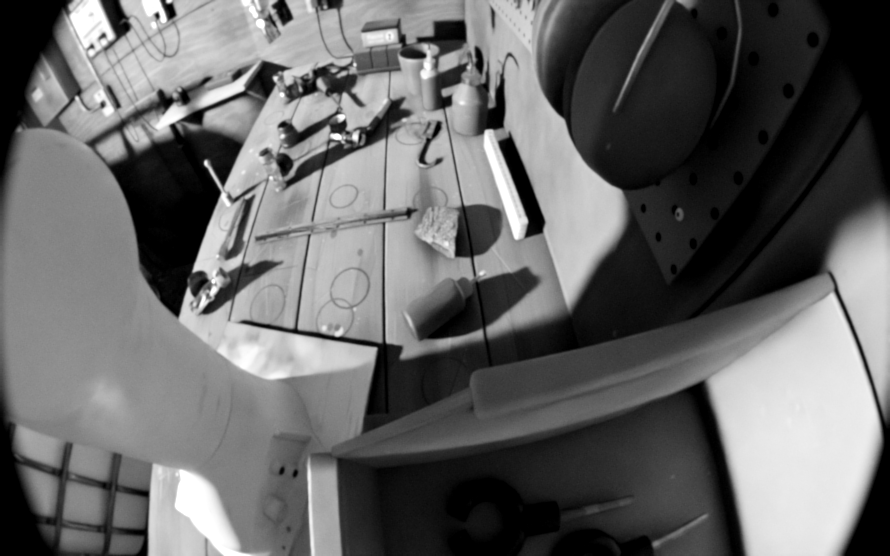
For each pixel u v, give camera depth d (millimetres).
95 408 79
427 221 482
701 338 62
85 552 396
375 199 542
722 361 111
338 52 946
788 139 86
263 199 565
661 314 220
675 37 82
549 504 135
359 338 418
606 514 138
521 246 482
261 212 547
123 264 79
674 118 103
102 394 79
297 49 899
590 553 129
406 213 516
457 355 402
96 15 420
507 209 510
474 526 141
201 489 213
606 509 131
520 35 386
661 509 134
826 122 61
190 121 930
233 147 1144
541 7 144
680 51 84
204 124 1013
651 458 149
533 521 129
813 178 76
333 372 381
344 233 508
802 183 83
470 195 538
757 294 123
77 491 425
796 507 74
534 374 61
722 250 149
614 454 153
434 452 121
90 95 659
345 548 91
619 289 285
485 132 575
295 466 294
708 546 117
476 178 559
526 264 466
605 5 100
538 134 450
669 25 81
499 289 447
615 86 104
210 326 431
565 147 365
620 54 97
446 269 465
